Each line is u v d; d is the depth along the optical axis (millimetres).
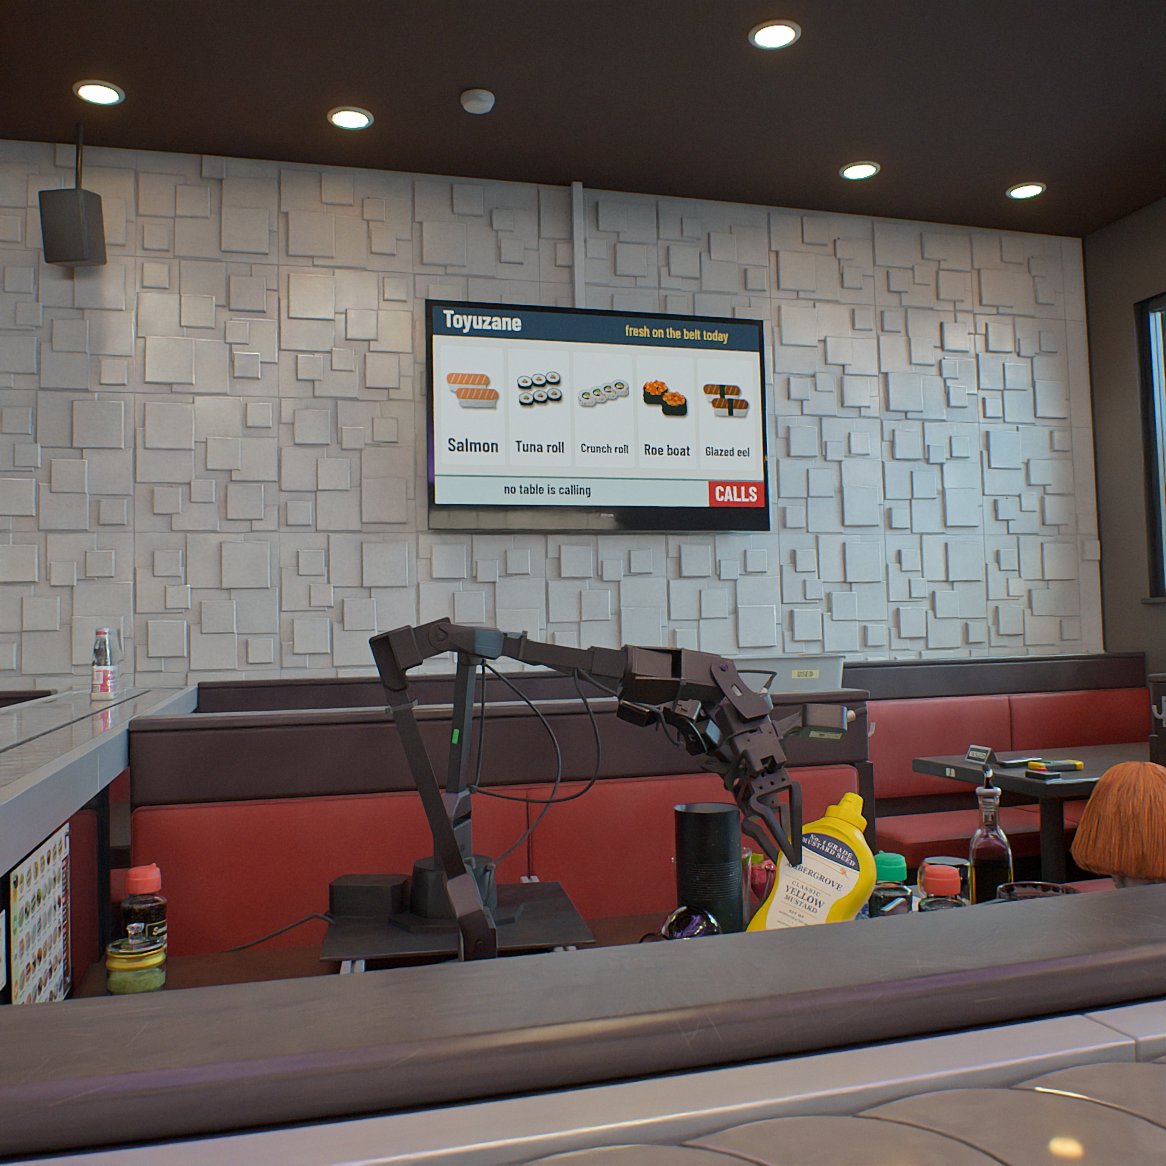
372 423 4066
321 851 1983
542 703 2160
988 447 4802
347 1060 357
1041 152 4097
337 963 1554
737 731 1131
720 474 4327
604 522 4185
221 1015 394
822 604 4548
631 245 4385
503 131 3851
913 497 4679
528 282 4278
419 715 2081
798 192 4452
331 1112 354
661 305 4427
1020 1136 326
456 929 1573
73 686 3725
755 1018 396
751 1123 342
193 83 3447
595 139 3932
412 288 4150
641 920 1755
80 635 3739
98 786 1620
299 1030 378
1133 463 4740
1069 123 3856
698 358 4331
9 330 3750
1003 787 3333
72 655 3728
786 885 1056
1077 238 5024
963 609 4726
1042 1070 378
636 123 3813
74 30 3114
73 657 3729
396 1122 339
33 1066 347
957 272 4810
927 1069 370
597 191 4380
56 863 1349
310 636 3953
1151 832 1204
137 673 3807
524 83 3514
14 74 3344
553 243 4316
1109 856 1227
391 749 2065
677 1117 341
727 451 4342
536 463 4123
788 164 4179
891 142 3999
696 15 3138
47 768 1335
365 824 2009
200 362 3912
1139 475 4708
